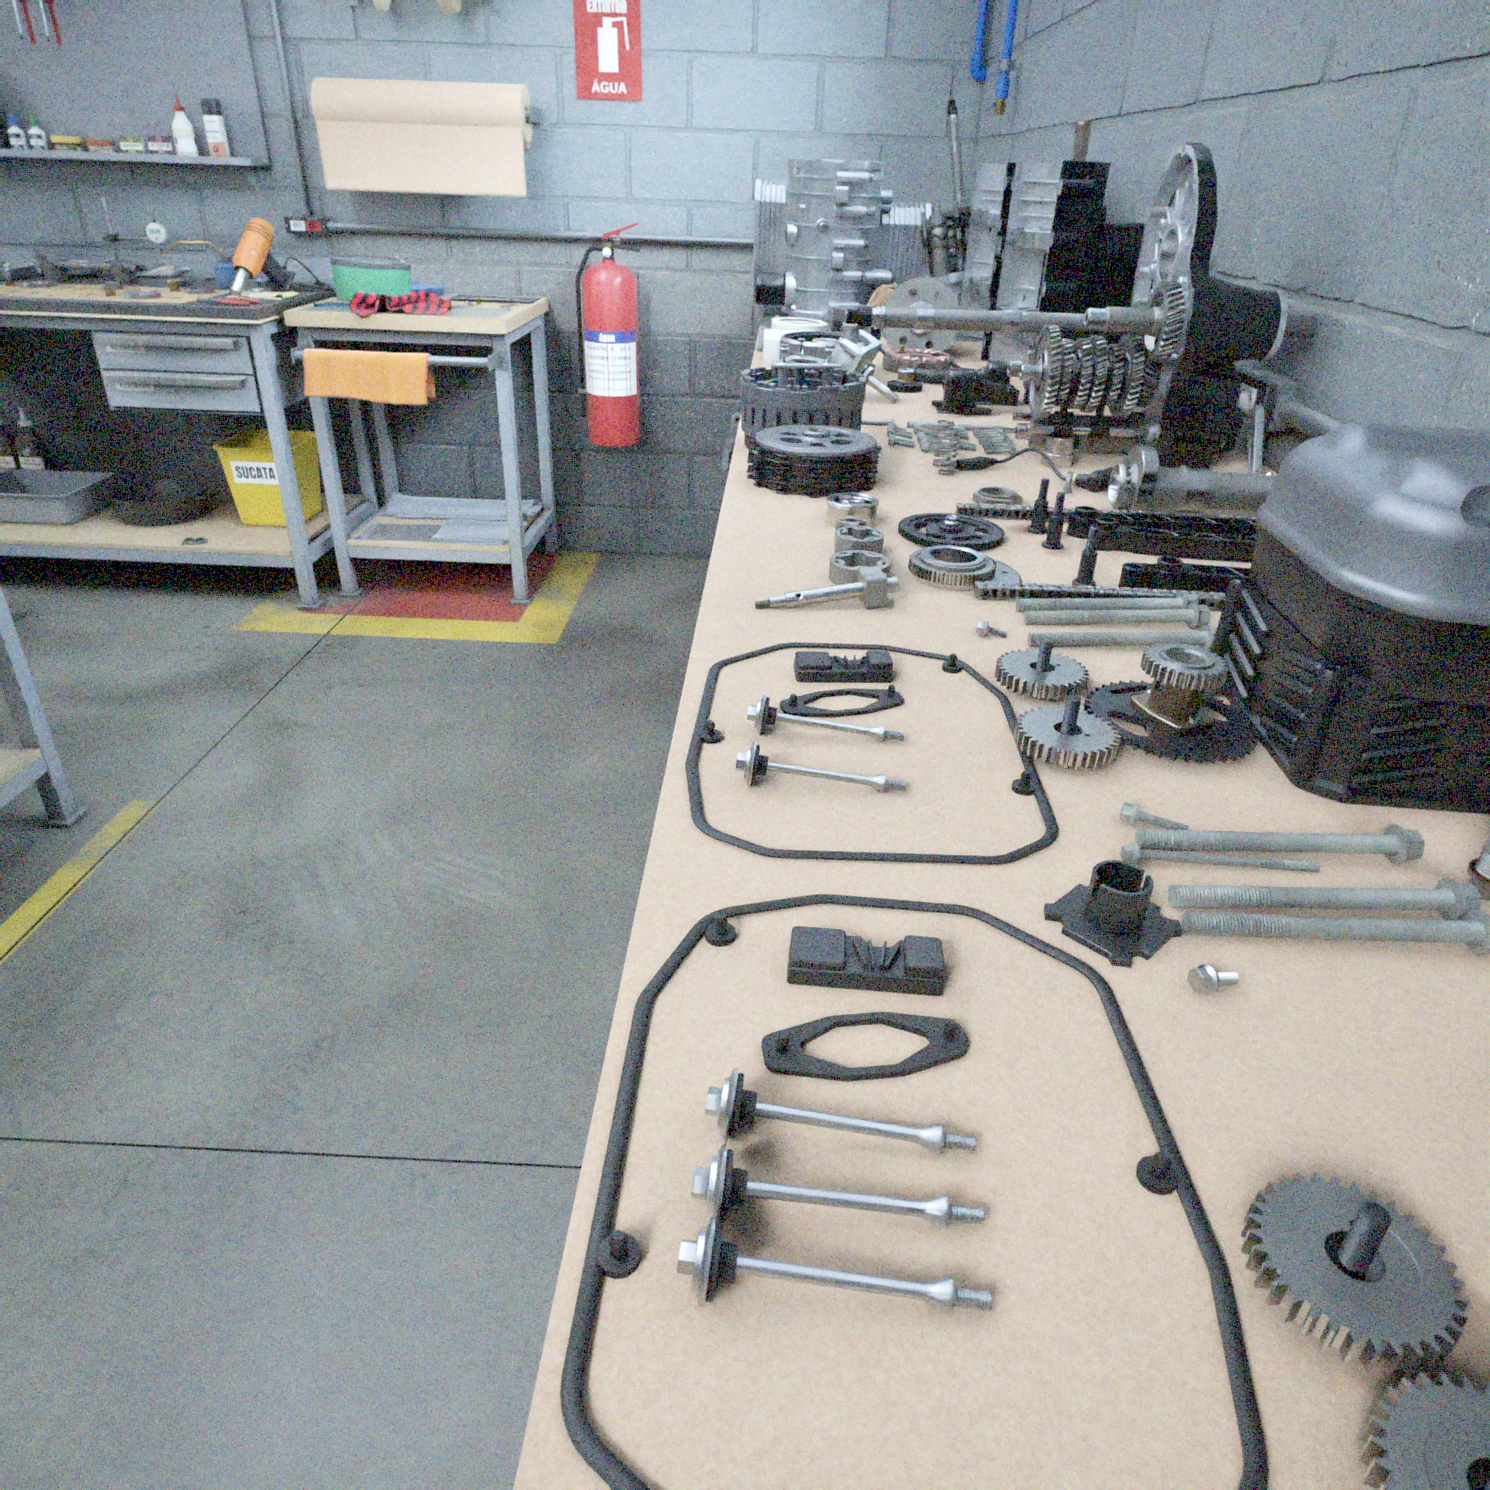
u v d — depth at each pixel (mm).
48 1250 1362
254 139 3240
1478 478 474
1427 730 514
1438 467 482
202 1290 1321
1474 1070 376
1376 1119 355
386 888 2057
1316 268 1103
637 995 396
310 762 2472
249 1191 1449
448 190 3150
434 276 3435
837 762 557
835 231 2121
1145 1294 296
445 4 2971
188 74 3162
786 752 565
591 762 2514
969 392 1369
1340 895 449
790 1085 360
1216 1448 261
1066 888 465
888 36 3076
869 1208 310
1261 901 449
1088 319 1062
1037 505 918
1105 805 527
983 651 693
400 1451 1165
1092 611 734
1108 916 428
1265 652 595
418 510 3594
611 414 3431
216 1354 1252
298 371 3208
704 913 441
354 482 3782
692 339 3506
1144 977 414
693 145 3226
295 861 2125
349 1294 1323
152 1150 1503
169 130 3236
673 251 3373
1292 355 1146
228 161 3166
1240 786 548
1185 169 1086
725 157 3239
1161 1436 263
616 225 3342
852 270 2156
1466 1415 255
